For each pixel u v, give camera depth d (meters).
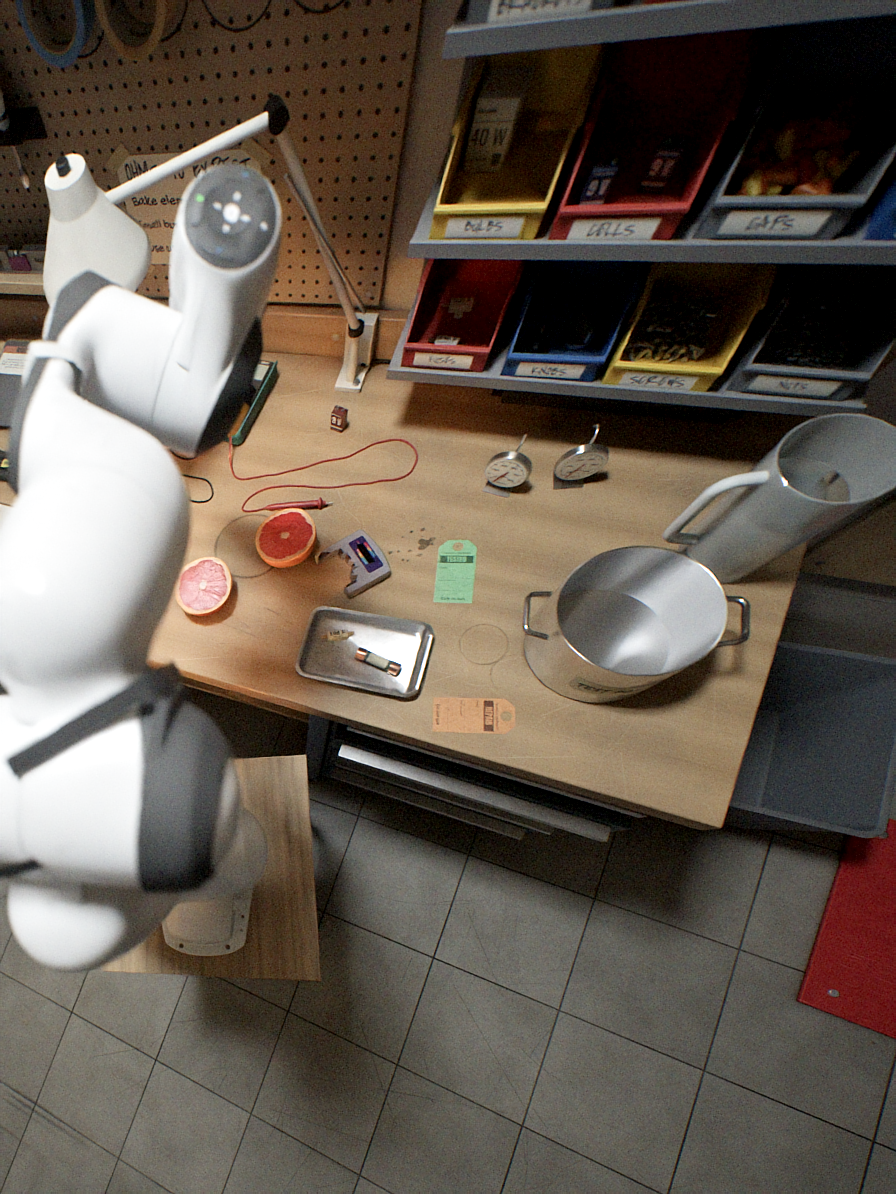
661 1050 1.431
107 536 0.272
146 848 0.273
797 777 1.390
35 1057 1.895
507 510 0.946
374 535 1.004
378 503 1.014
